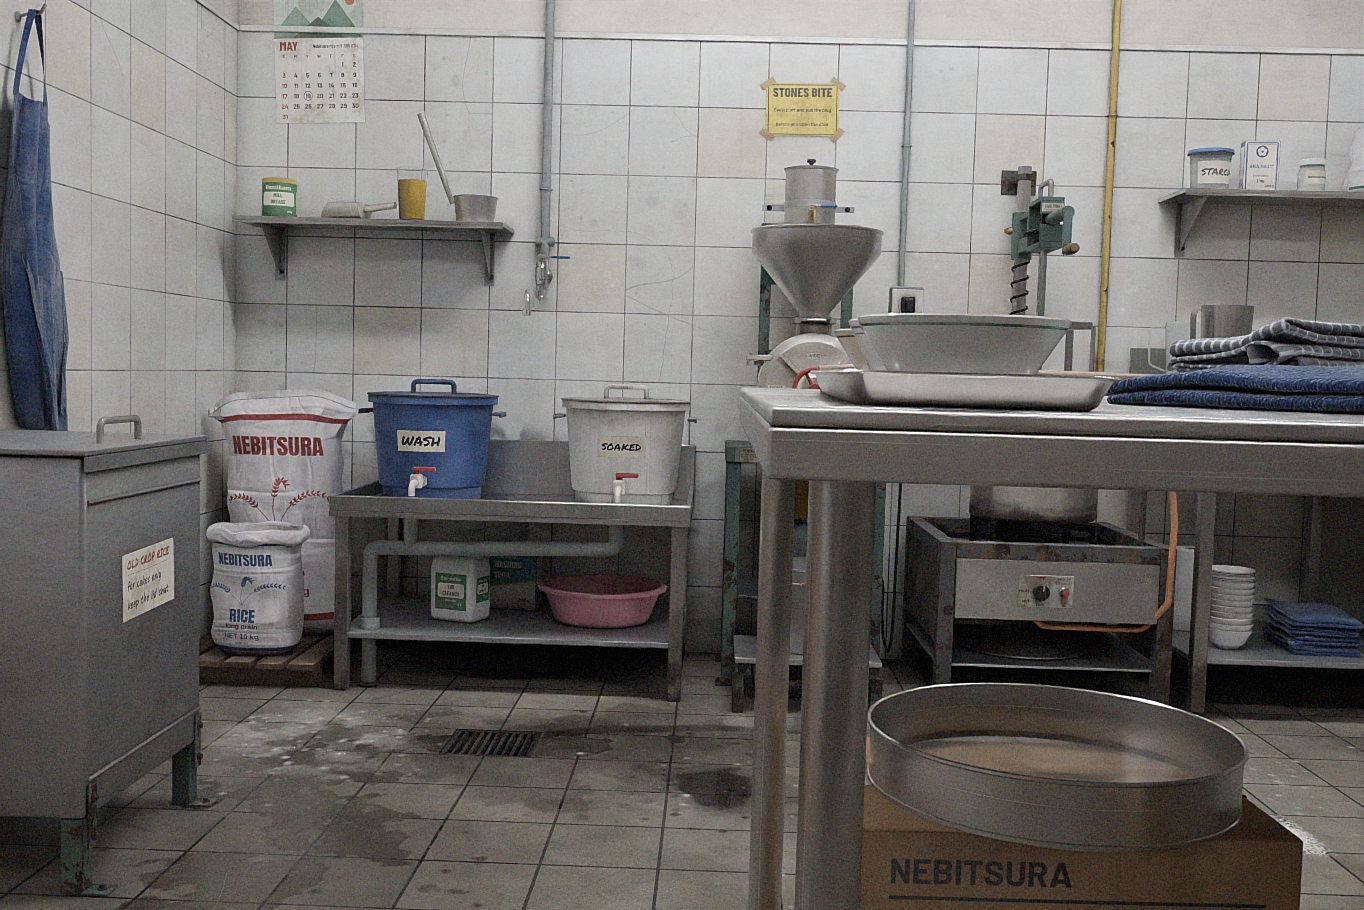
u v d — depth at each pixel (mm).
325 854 2219
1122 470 690
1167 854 1152
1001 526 3394
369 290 3848
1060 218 3261
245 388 3877
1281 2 3722
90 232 2953
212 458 3713
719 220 3806
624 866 2203
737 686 3213
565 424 3857
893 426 693
